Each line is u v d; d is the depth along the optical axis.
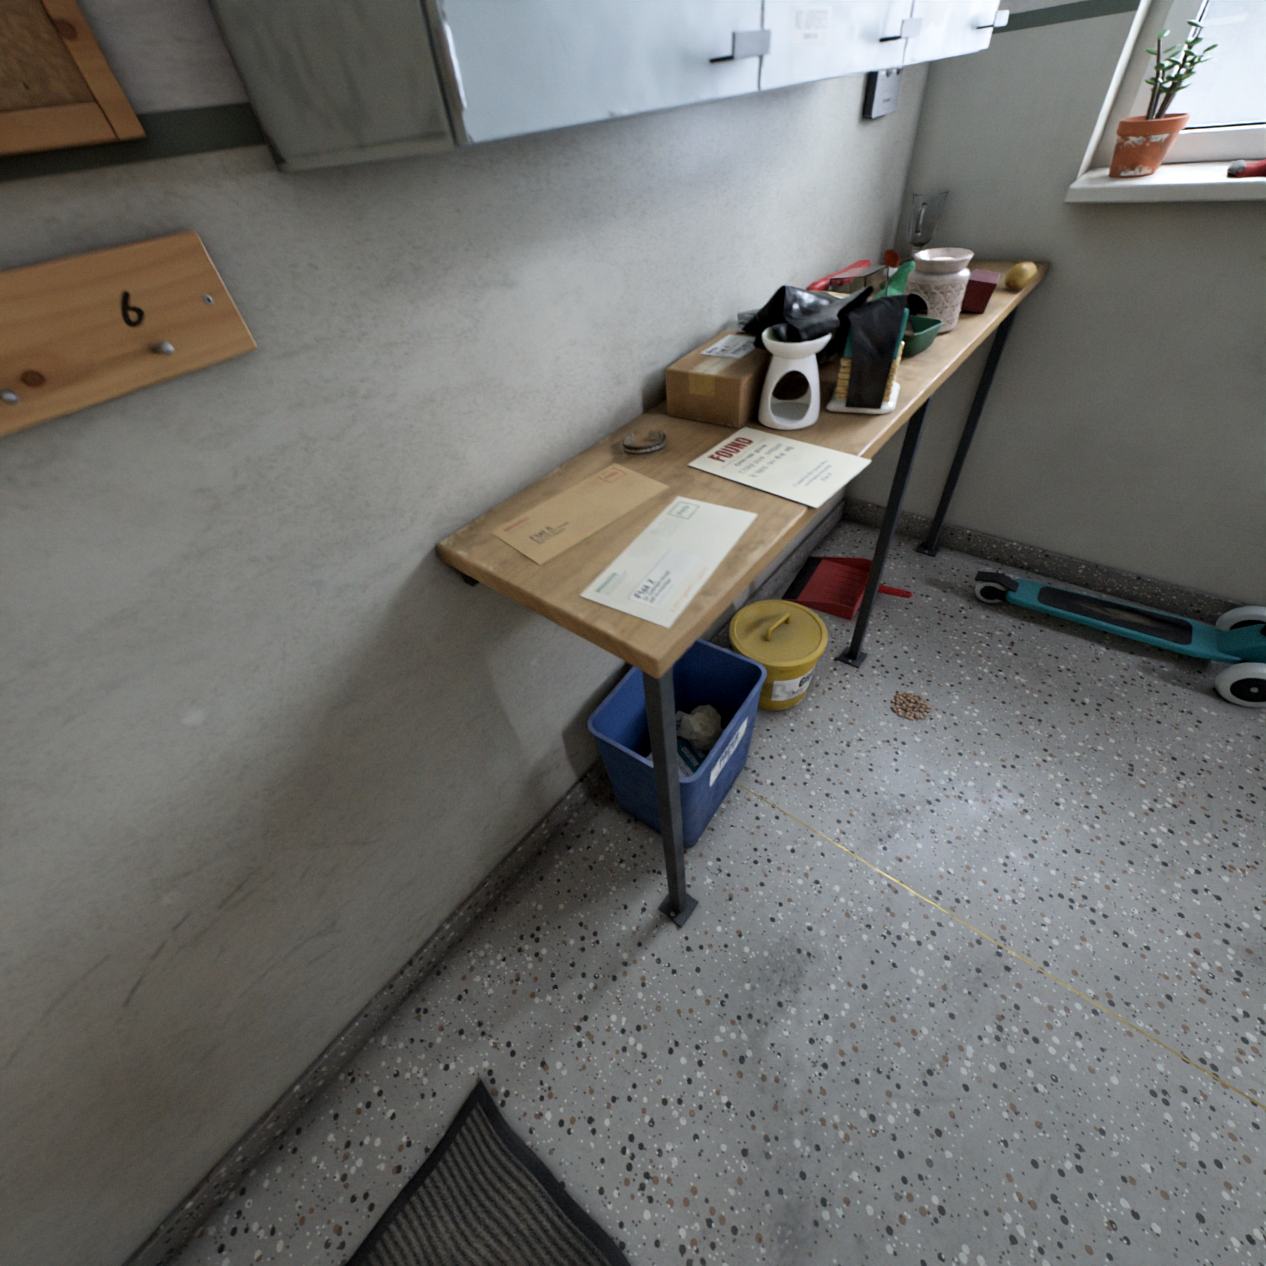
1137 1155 0.792
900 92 1.155
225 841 0.643
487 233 0.600
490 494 0.742
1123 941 0.978
